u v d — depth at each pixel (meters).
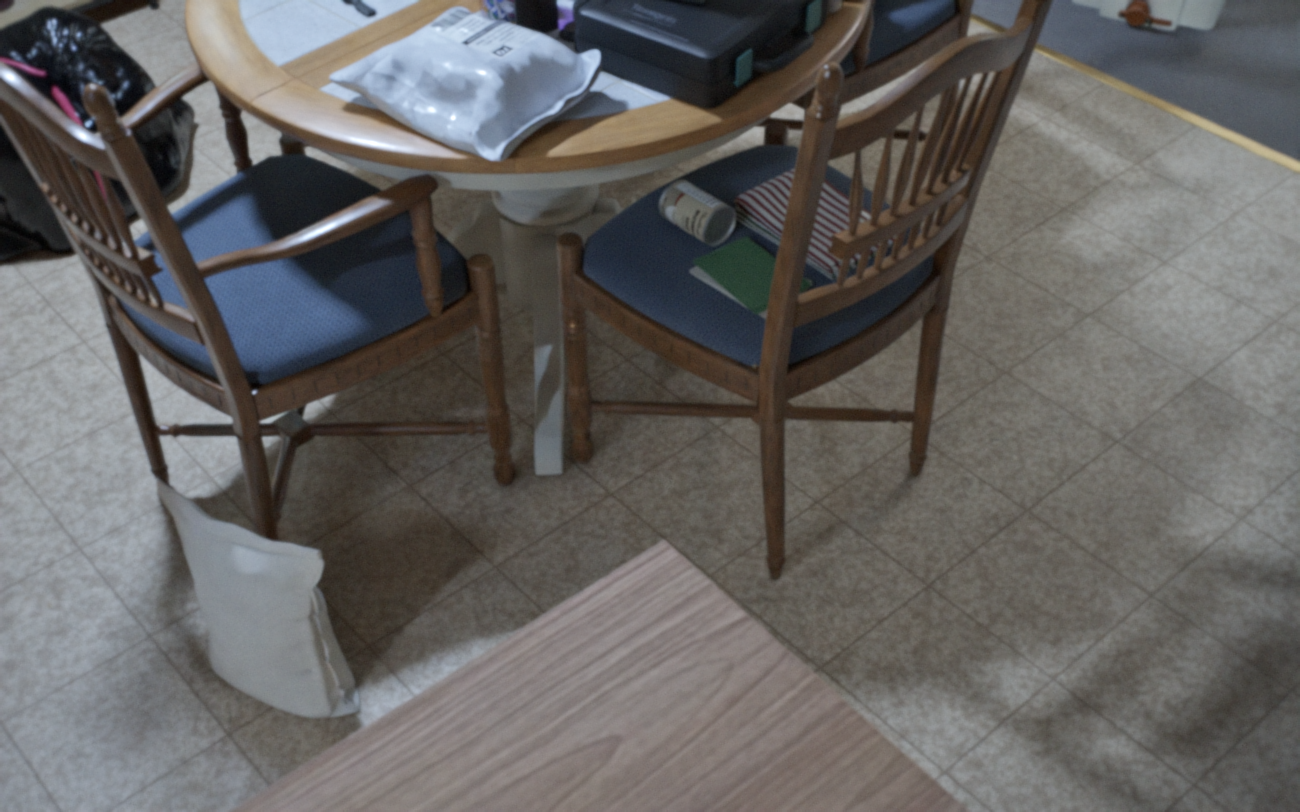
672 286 2.268
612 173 2.182
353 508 2.616
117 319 2.378
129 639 2.417
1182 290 2.998
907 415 2.552
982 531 2.544
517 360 2.890
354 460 2.702
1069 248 3.105
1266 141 3.373
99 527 2.597
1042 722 2.262
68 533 2.588
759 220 2.353
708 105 2.114
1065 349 2.877
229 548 2.139
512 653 1.136
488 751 1.074
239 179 2.500
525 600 2.457
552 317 2.686
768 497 2.336
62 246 3.141
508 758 1.069
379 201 2.105
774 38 2.156
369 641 2.403
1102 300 2.981
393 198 2.109
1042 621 2.402
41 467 2.707
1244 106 3.479
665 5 2.172
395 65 2.088
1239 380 2.802
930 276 2.345
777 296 2.040
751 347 2.180
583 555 2.525
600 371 2.861
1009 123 3.450
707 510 2.593
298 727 2.286
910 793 1.041
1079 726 2.256
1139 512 2.567
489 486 2.647
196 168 3.392
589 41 2.181
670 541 2.544
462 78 2.040
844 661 2.353
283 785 1.057
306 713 2.284
